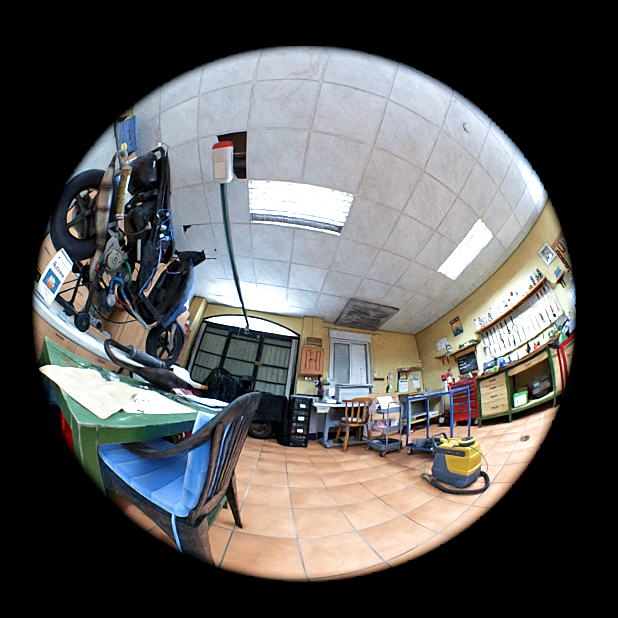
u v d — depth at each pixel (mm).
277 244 1994
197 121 450
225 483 233
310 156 985
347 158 957
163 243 709
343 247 1933
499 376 923
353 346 3598
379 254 1929
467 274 1758
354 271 2279
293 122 664
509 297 1121
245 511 327
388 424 1458
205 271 2523
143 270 571
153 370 407
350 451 1584
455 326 2513
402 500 352
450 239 1389
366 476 824
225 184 1100
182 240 1877
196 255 1156
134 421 108
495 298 1464
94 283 238
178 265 1128
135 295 562
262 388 2799
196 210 1468
